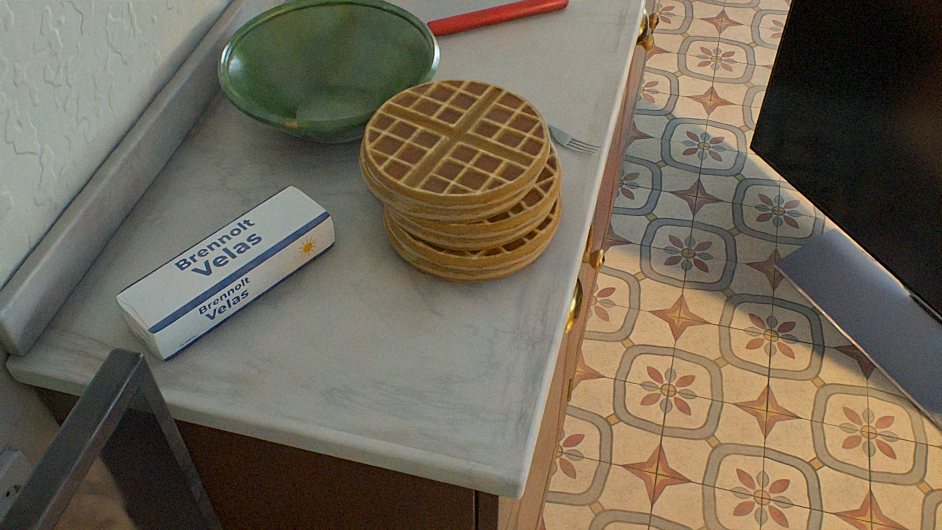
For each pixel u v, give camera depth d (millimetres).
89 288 883
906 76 1841
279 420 783
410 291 880
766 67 2659
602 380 1922
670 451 1808
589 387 1911
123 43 918
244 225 879
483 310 864
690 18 2829
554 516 1716
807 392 1902
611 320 2030
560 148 1020
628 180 2336
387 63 1065
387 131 868
